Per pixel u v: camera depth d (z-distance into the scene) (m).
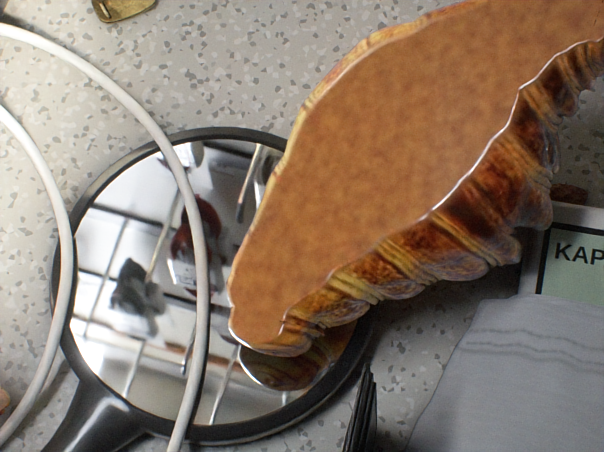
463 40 0.459
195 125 0.535
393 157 0.459
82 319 0.499
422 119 0.458
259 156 0.518
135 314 0.499
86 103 0.540
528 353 0.471
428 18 0.468
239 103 0.537
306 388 0.486
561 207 0.493
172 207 0.512
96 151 0.533
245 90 0.539
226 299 0.499
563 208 0.493
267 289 0.468
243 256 0.475
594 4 0.441
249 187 0.513
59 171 0.531
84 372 0.491
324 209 0.466
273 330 0.463
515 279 0.507
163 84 0.541
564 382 0.465
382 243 0.454
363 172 0.463
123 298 0.501
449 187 0.447
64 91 0.542
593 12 0.440
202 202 0.512
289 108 0.535
